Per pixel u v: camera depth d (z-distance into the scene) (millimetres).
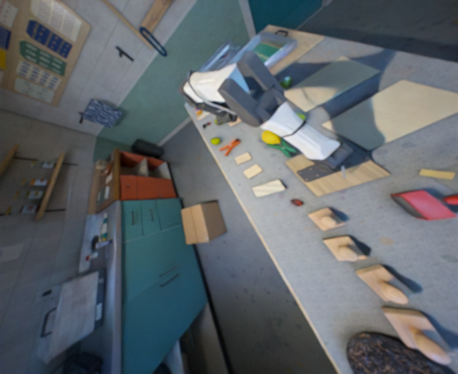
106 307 844
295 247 404
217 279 1376
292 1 1434
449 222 273
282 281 1073
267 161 527
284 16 1532
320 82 483
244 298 1192
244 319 1149
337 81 453
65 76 1340
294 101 520
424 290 268
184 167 2193
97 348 782
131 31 1213
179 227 1577
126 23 1150
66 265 1069
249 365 1047
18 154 1293
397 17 1120
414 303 270
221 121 487
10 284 857
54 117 1662
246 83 226
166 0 1108
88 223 1332
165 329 923
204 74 260
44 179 1234
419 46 995
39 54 1155
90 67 1346
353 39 1267
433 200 267
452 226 270
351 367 280
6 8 921
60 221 1204
